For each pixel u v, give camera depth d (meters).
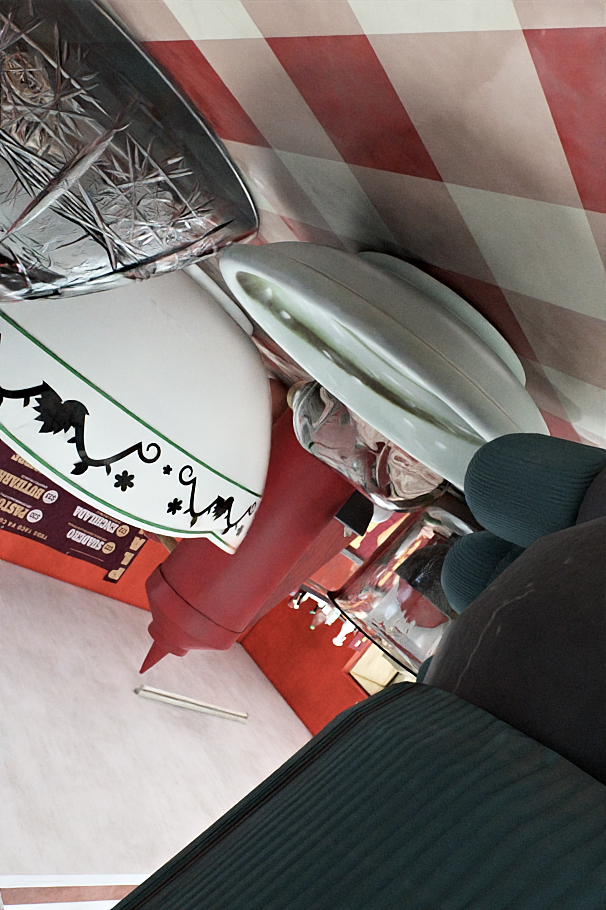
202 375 0.304
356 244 0.151
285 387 0.534
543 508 0.073
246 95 0.124
